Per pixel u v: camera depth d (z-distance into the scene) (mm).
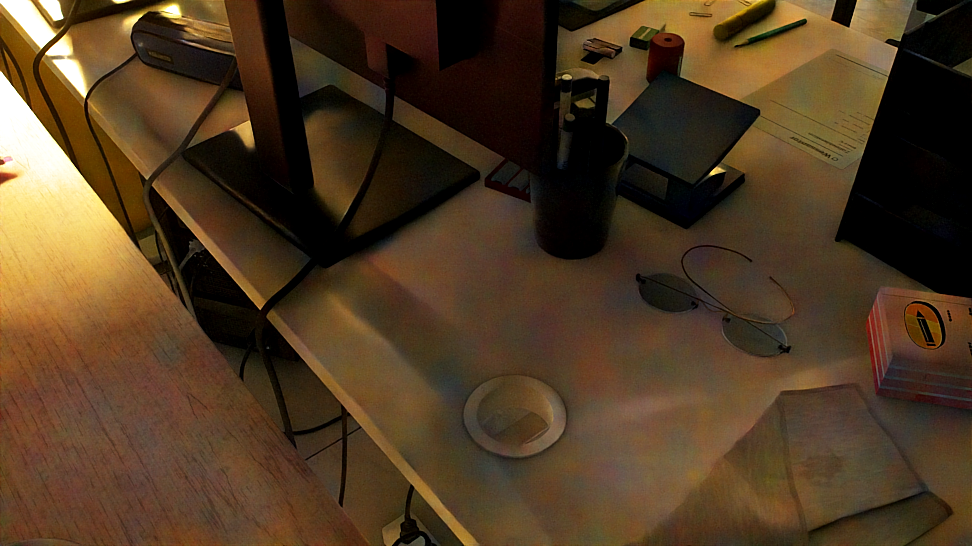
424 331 710
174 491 526
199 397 580
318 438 1522
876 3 2760
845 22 1464
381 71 692
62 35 1060
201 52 970
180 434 558
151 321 633
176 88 996
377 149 734
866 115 945
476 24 618
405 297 740
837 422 638
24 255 687
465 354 692
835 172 869
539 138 629
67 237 703
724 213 822
